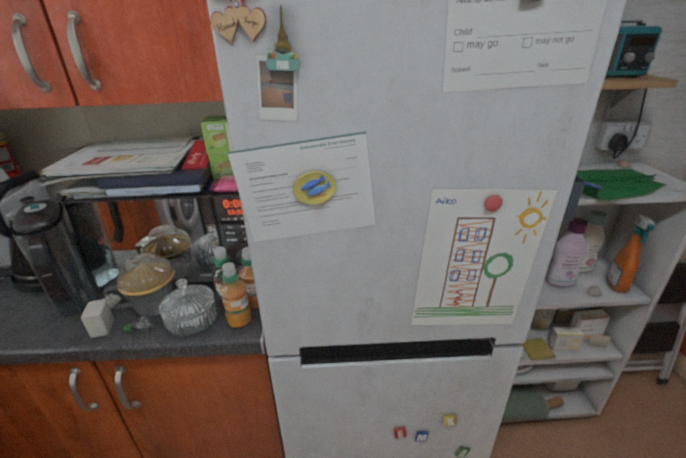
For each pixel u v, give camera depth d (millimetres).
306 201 606
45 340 836
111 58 789
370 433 936
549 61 523
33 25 753
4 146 1105
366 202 619
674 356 1679
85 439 1007
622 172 1209
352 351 847
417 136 569
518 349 809
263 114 542
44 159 1202
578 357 1389
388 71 522
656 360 1720
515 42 510
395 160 587
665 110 1216
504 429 1576
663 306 1647
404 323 757
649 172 1211
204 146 958
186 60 797
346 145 571
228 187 866
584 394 1622
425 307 738
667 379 1722
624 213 1359
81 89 816
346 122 554
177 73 809
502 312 753
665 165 1313
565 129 573
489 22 496
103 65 795
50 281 784
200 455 1064
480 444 981
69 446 1019
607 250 1452
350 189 607
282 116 545
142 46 780
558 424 1588
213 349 826
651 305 1261
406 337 777
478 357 821
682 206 1130
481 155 588
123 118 1150
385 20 491
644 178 1141
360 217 633
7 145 1116
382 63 517
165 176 855
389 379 839
